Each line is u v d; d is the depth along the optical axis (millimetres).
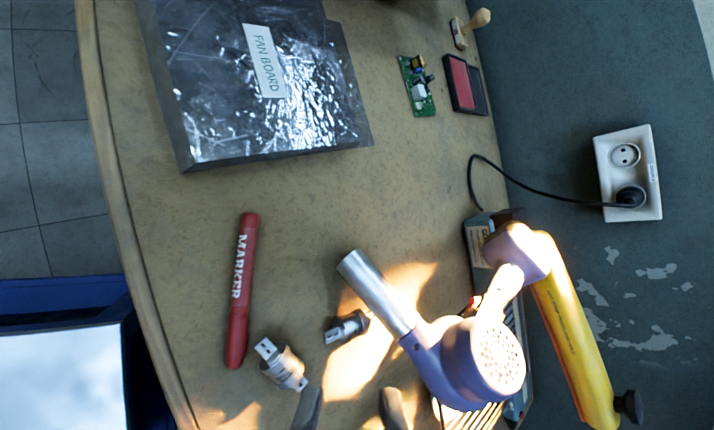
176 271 180
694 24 267
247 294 197
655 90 327
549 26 420
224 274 200
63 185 660
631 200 322
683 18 275
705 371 319
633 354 410
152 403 638
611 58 361
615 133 350
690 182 315
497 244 322
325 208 264
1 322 424
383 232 311
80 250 675
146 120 175
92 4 155
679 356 351
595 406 301
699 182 306
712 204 297
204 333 187
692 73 285
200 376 182
